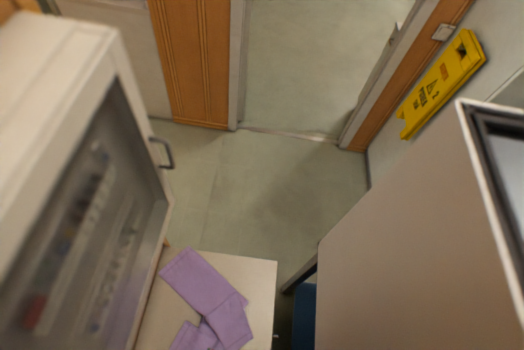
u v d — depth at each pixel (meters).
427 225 0.440
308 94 2.677
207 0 1.469
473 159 0.371
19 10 0.302
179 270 0.985
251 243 1.884
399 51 1.595
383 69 1.738
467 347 0.329
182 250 1.021
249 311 0.951
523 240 0.318
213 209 1.970
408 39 1.531
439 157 0.440
